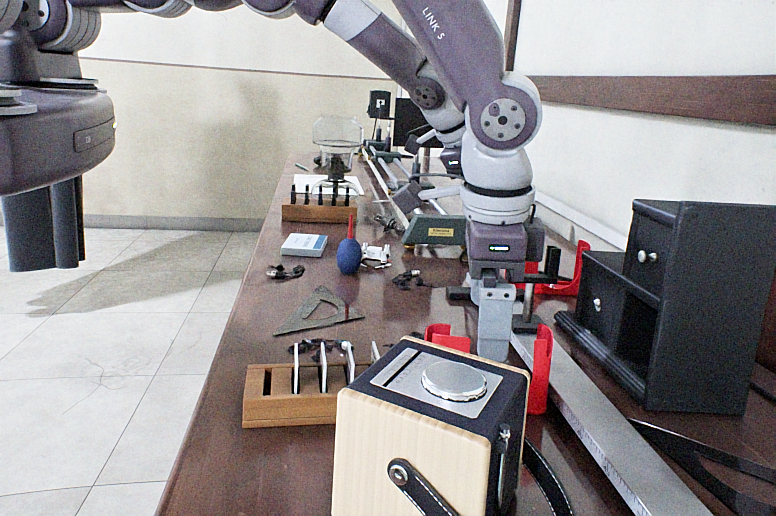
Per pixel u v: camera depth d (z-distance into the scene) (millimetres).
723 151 910
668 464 566
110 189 4200
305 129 4233
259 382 600
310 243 1131
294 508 476
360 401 430
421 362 488
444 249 1198
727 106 875
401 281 990
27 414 2056
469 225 562
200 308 2949
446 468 404
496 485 414
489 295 531
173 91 4091
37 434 1954
